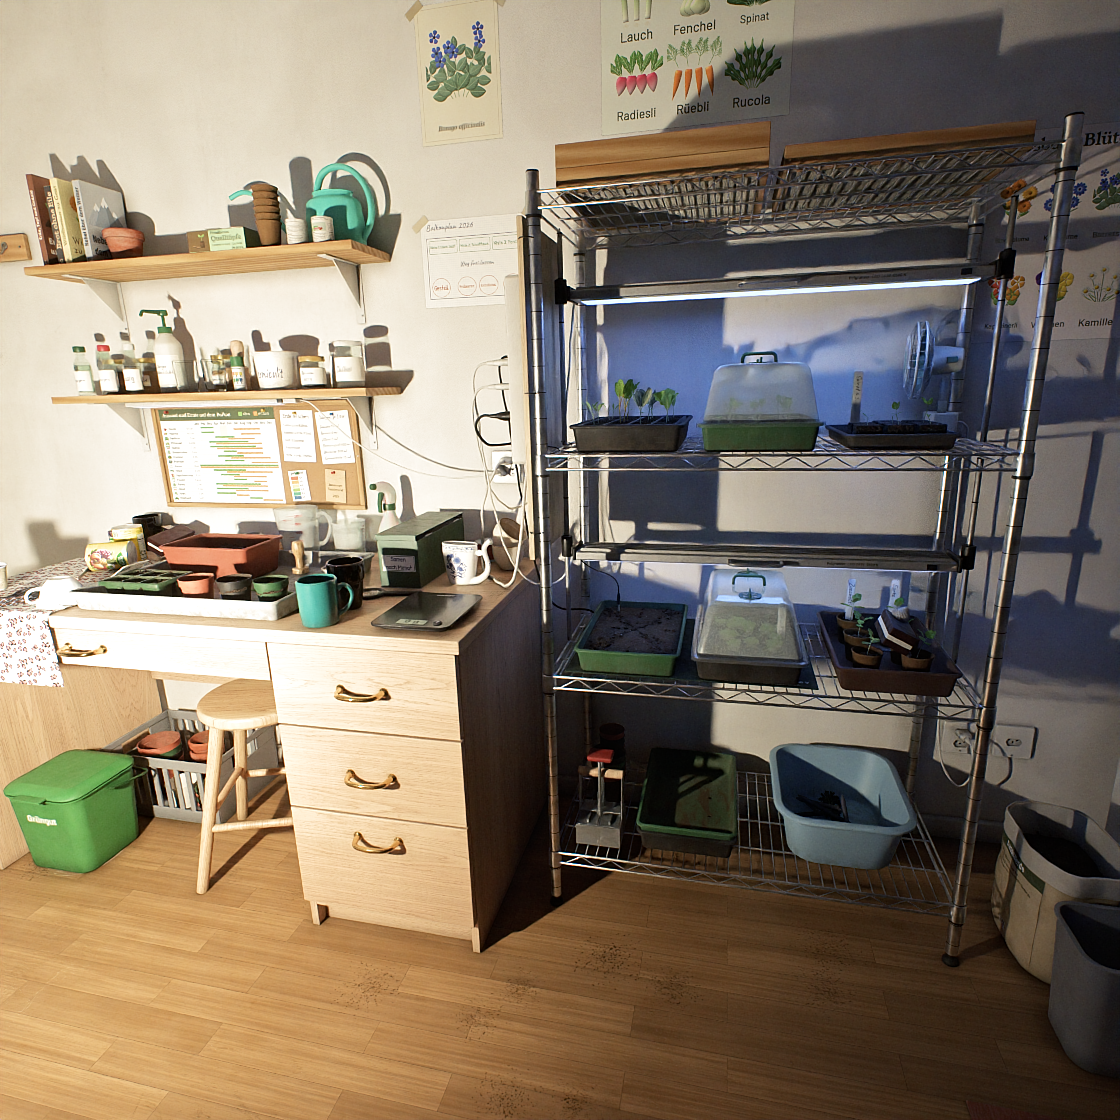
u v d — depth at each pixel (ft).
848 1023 4.360
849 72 4.835
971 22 4.608
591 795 6.679
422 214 5.772
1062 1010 4.144
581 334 5.568
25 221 6.665
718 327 5.463
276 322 6.329
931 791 6.034
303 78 5.711
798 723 6.157
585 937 5.095
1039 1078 3.988
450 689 4.383
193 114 6.006
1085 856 4.879
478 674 4.733
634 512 6.008
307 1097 3.998
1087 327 4.894
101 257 6.126
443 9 5.330
